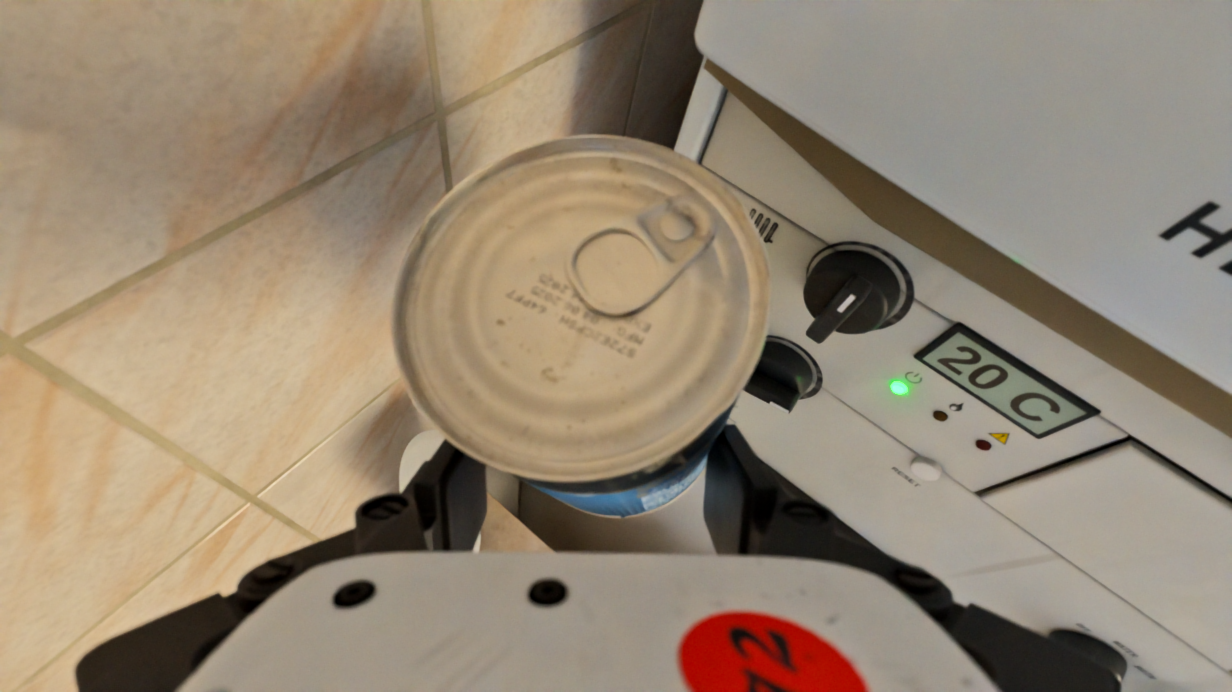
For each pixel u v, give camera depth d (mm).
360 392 289
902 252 209
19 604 193
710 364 111
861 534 351
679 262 119
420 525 103
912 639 66
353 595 71
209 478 234
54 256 134
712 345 113
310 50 154
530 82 242
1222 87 105
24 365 145
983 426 237
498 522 452
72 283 142
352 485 352
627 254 124
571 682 56
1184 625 236
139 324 164
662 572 78
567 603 70
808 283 230
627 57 296
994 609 315
